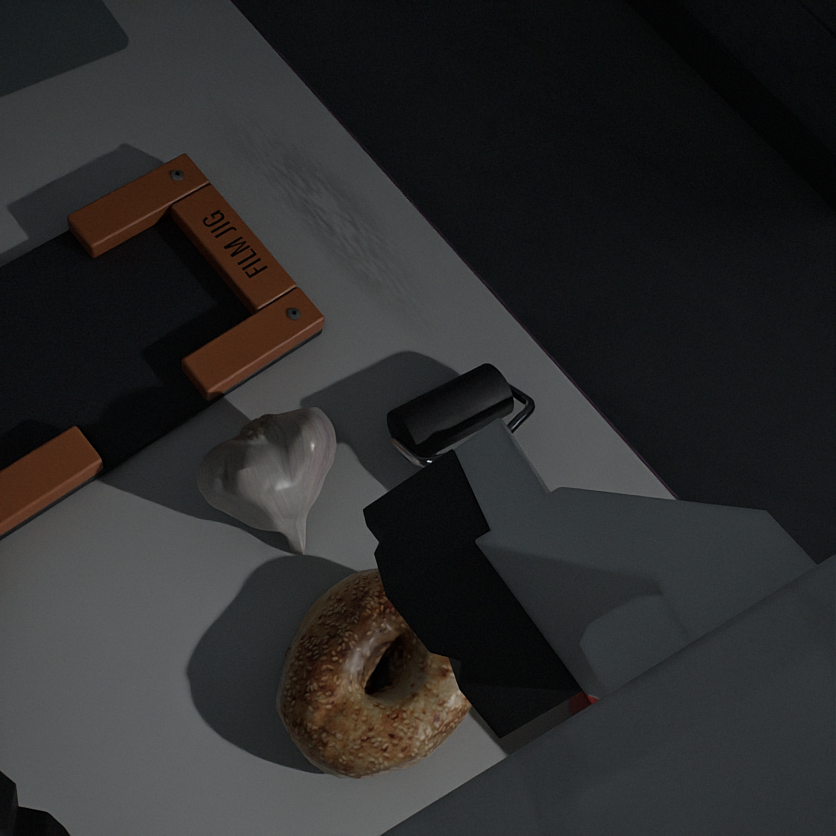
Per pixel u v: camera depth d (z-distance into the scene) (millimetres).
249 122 656
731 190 1761
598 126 1764
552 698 93
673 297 1662
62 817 493
